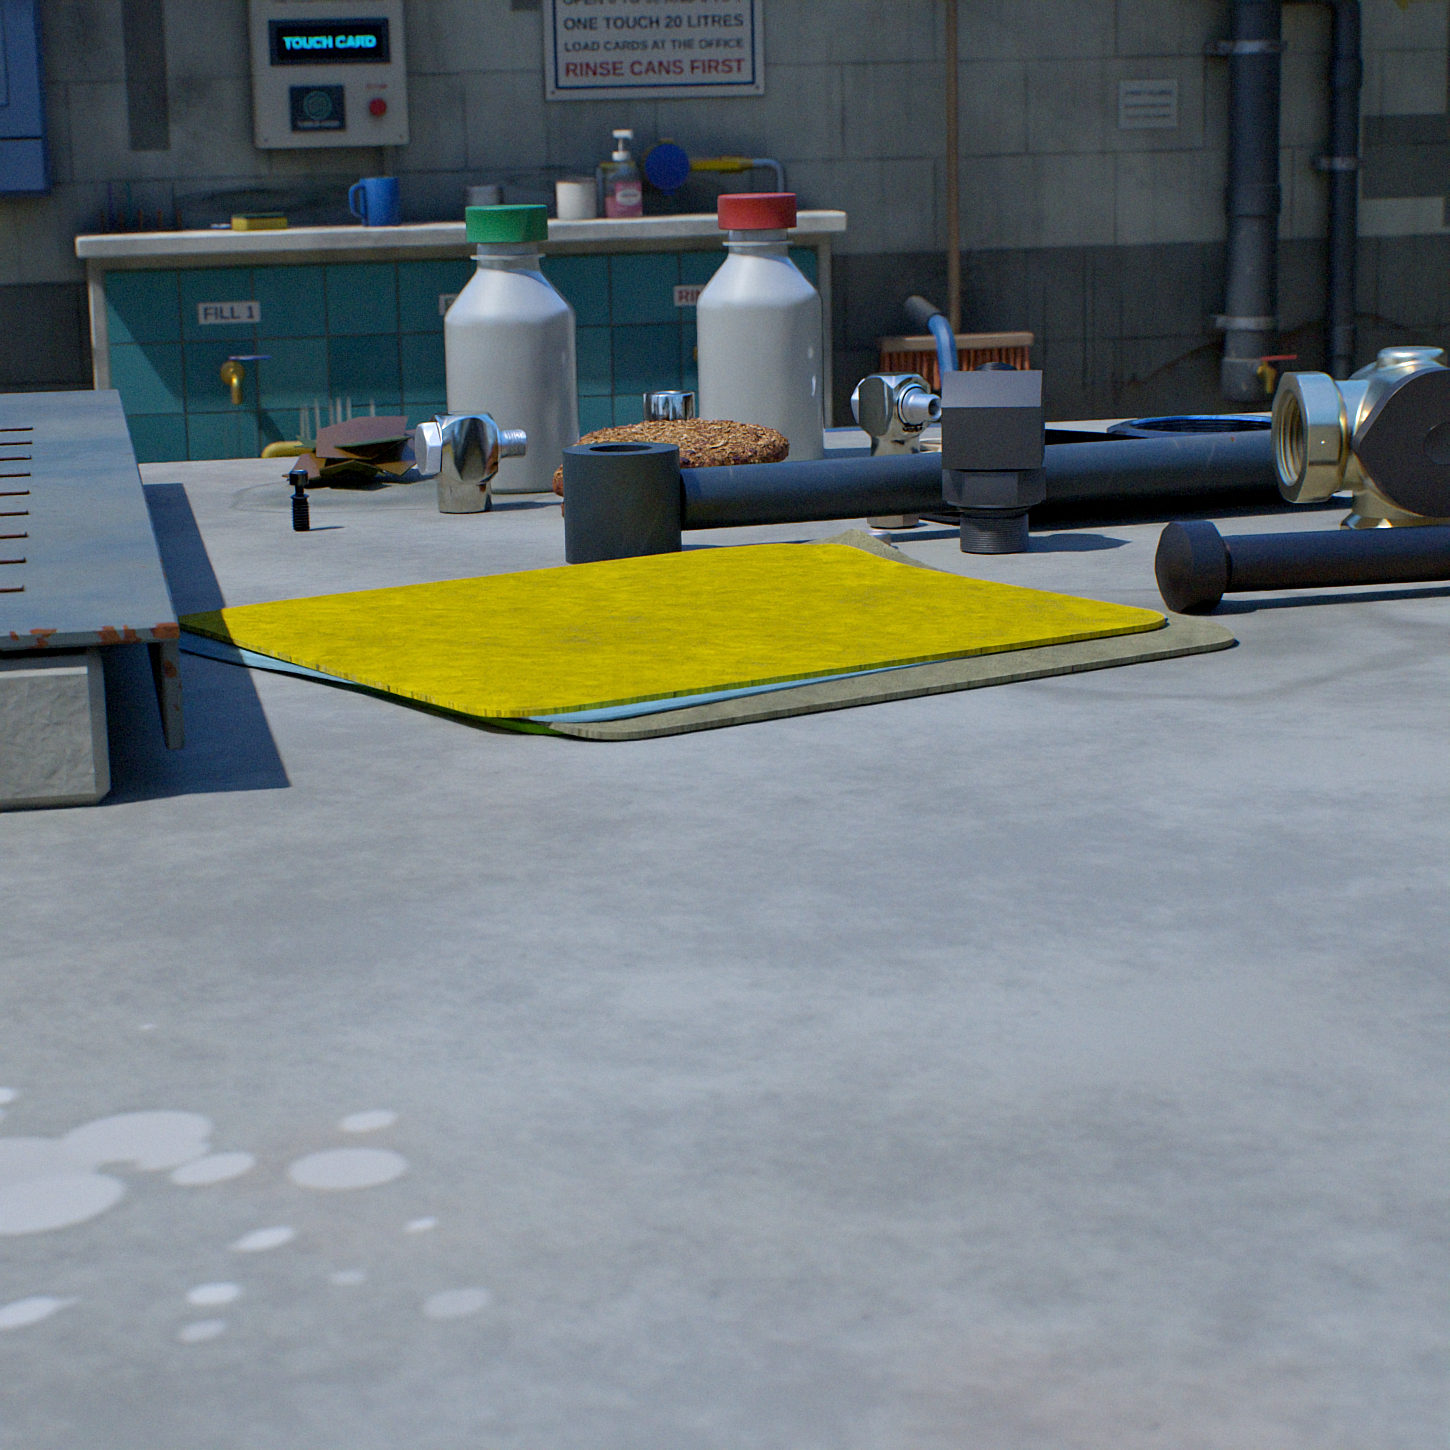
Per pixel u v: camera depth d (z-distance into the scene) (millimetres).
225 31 6341
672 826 784
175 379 6256
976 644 982
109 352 6224
